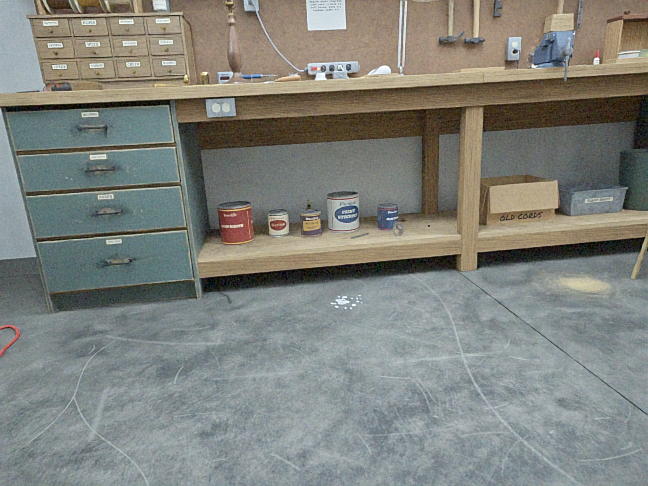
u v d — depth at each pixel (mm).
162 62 2141
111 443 1169
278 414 1240
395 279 2184
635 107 2742
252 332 1724
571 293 1915
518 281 2075
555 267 2224
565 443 1081
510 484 973
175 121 1869
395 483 991
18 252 2546
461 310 1811
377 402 1267
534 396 1258
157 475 1053
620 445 1068
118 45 2103
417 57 2520
